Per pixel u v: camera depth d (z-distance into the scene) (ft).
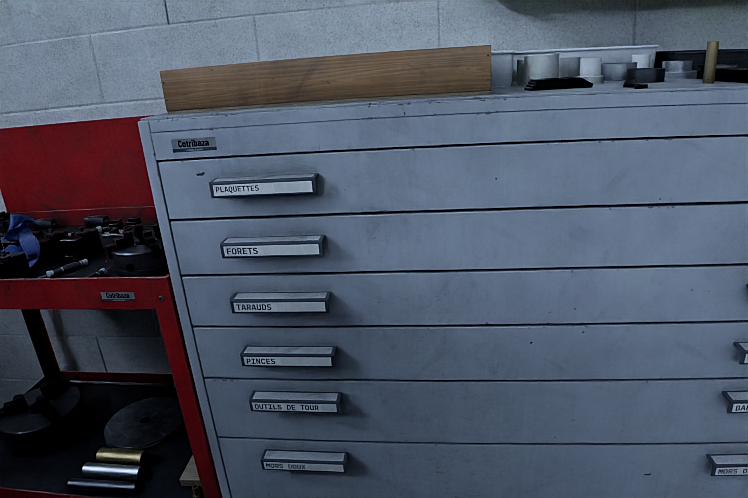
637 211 2.486
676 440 2.942
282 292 2.860
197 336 3.041
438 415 3.055
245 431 3.268
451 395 2.993
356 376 3.017
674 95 2.276
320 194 2.637
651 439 2.958
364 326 2.907
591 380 2.871
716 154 2.345
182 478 4.323
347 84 2.524
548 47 4.274
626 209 2.489
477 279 2.711
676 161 2.379
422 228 2.642
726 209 2.431
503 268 2.674
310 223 2.700
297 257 2.780
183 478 4.323
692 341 2.703
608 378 2.840
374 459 3.233
